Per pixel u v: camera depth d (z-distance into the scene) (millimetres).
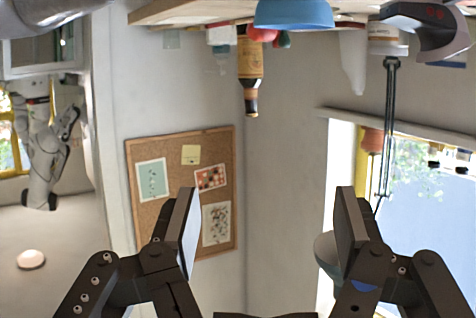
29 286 2581
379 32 676
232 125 1721
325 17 462
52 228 3631
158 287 109
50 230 3583
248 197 1808
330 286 1481
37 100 1641
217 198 1753
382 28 669
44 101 1669
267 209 1681
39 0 831
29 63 4011
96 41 1324
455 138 819
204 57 1583
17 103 2288
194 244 158
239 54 867
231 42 1191
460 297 99
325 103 1272
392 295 121
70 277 2769
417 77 936
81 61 1616
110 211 1496
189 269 146
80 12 804
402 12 383
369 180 1358
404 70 970
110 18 1343
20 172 4295
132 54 1423
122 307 129
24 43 3835
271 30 769
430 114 920
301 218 1479
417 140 1153
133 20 817
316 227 1407
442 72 863
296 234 1522
